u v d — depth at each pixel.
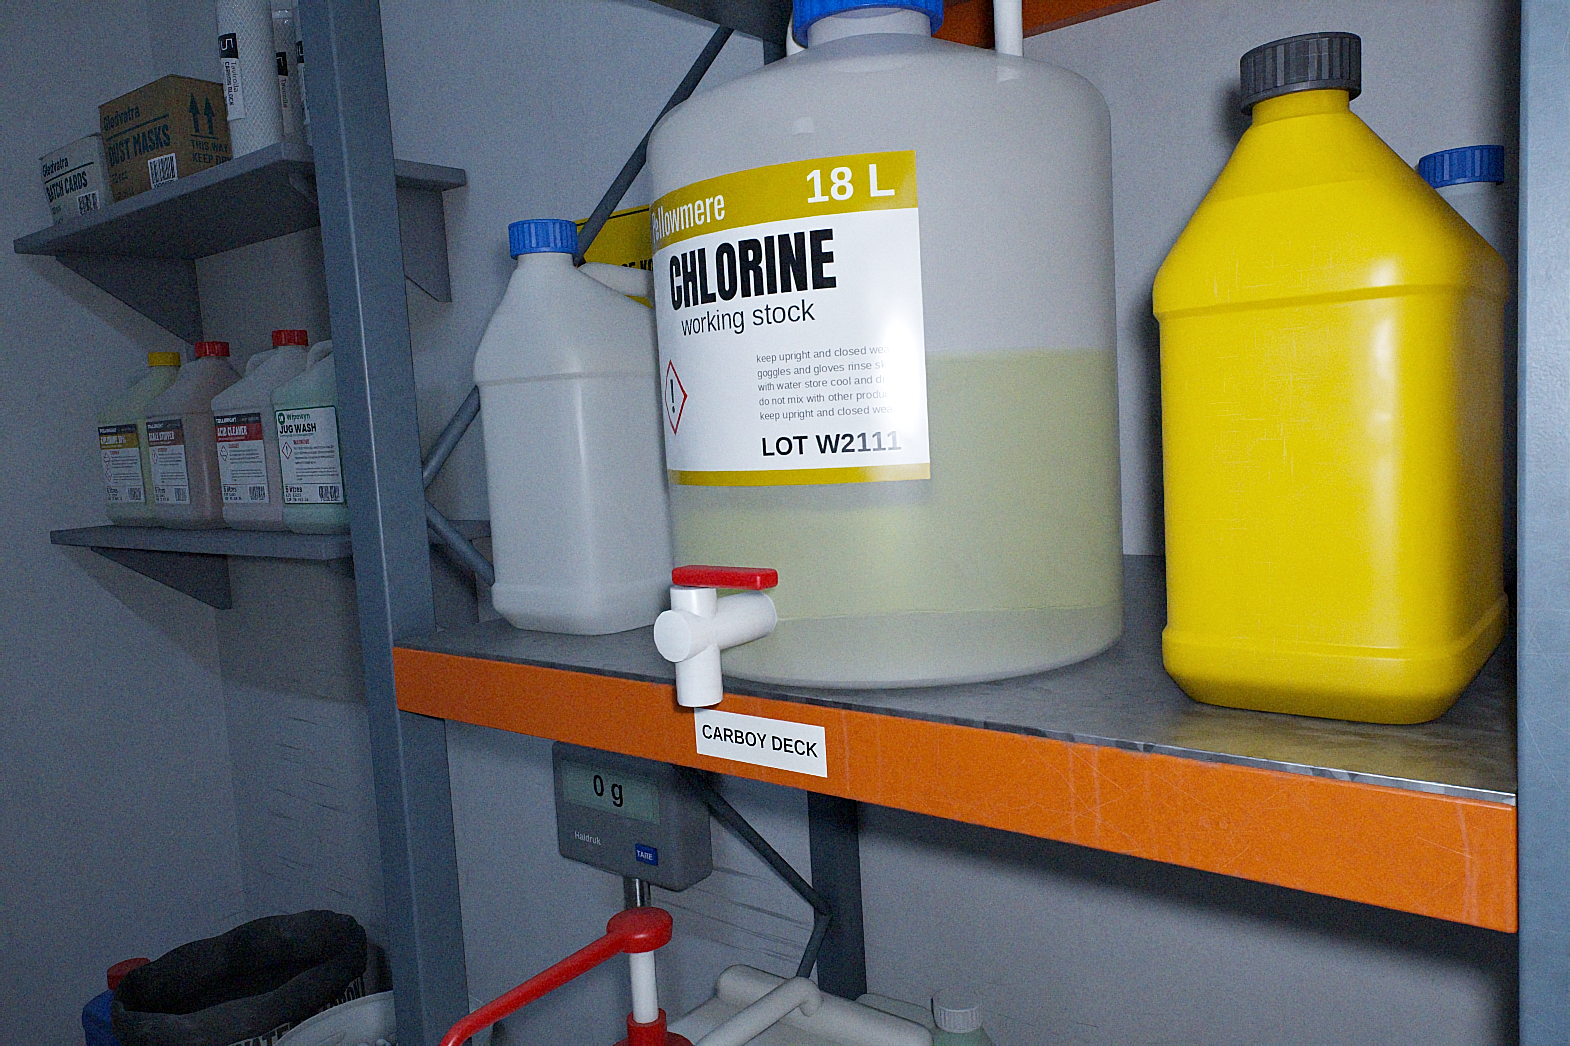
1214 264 0.494
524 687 0.733
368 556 0.829
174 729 2.142
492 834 1.718
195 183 1.515
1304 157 0.476
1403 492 0.464
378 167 0.812
